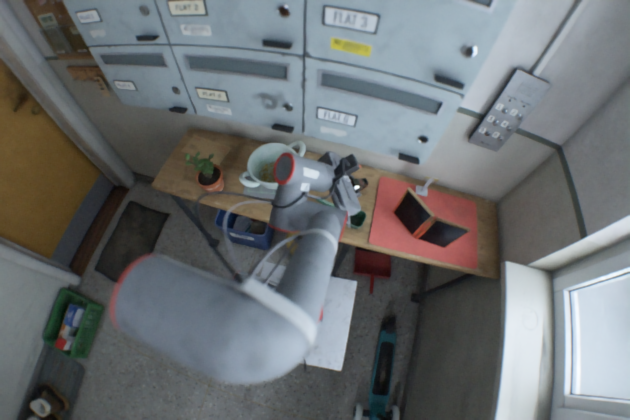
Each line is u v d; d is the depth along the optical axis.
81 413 1.093
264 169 1.036
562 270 0.671
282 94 0.570
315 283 0.369
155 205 1.860
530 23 0.431
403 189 1.038
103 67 0.603
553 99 0.559
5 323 0.937
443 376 1.003
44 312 1.224
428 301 1.472
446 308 1.224
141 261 0.287
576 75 0.472
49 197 1.317
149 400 1.209
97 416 1.105
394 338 1.402
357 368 1.378
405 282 1.640
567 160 0.630
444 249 0.915
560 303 0.634
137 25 0.465
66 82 1.076
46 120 1.168
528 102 0.585
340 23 0.390
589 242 0.519
